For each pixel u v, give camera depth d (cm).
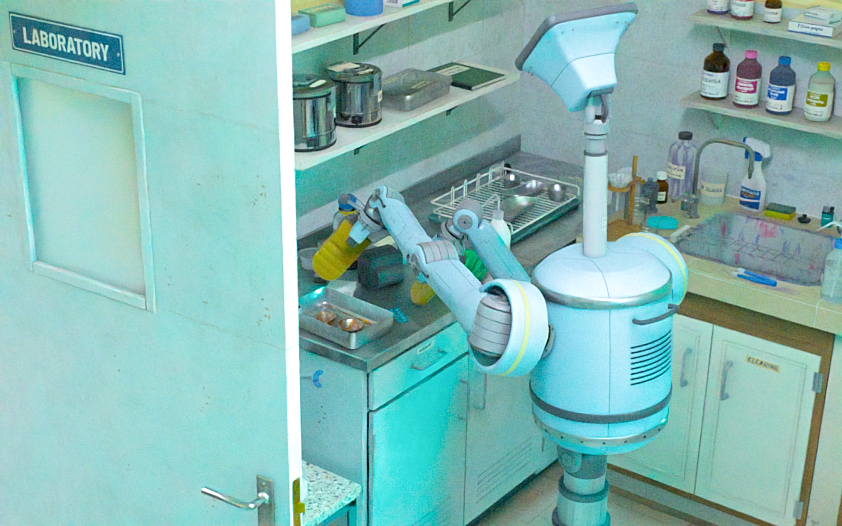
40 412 323.1
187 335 285.4
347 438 390.8
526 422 455.5
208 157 264.5
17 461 335.3
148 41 262.7
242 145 258.6
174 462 302.1
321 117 392.9
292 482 284.5
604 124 312.8
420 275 352.9
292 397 276.9
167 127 267.8
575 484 347.3
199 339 283.8
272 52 246.8
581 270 318.3
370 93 410.0
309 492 385.4
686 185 470.5
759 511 443.0
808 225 451.3
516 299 314.0
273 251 263.6
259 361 276.2
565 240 445.7
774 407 426.9
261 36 246.9
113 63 269.5
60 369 313.2
